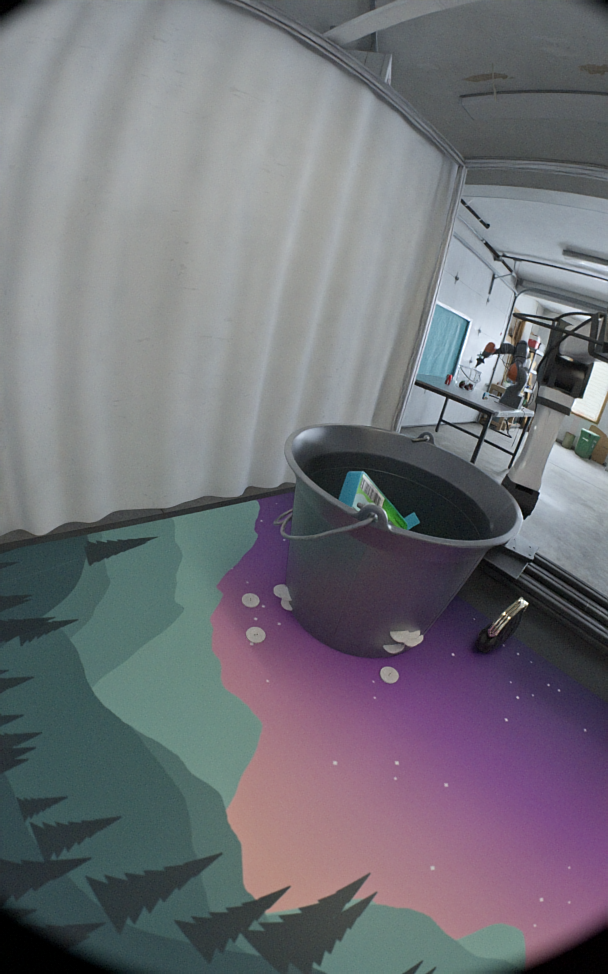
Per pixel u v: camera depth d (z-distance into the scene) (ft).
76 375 1.385
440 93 4.680
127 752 0.779
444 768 0.921
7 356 1.114
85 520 1.707
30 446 1.325
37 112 0.670
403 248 2.348
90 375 1.425
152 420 1.775
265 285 1.807
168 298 1.523
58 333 1.267
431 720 1.114
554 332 1.731
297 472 1.164
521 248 12.881
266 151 1.401
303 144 1.472
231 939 0.334
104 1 0.448
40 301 1.122
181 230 1.386
